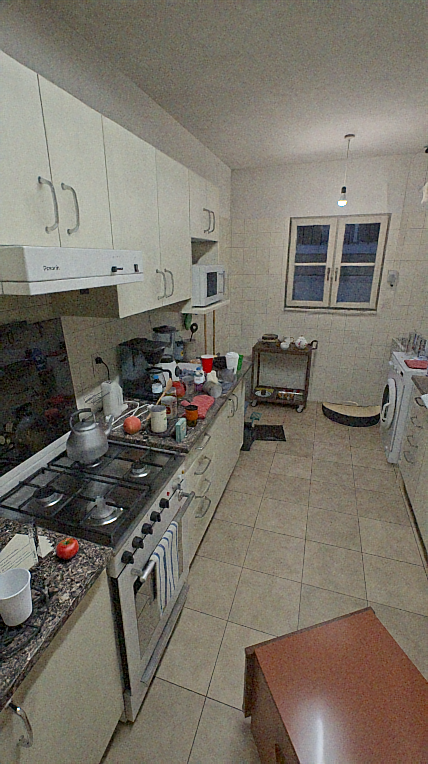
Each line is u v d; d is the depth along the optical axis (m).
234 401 2.464
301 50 1.632
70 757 0.957
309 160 3.475
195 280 2.185
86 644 0.976
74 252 0.944
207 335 3.615
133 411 1.884
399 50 1.636
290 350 3.778
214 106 2.228
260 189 3.773
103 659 1.075
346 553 2.093
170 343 2.048
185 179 1.893
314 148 3.095
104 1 1.315
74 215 1.113
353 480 2.778
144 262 1.564
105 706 1.118
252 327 4.283
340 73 1.837
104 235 1.269
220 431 2.171
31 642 0.751
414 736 0.948
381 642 1.180
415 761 0.901
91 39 1.542
